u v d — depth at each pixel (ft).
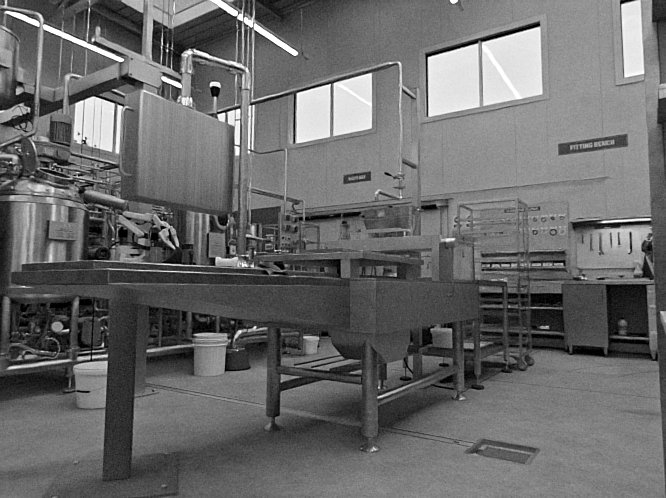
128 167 7.232
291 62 31.543
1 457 7.263
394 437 8.369
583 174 21.542
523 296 22.552
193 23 33.881
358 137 28.248
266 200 31.843
